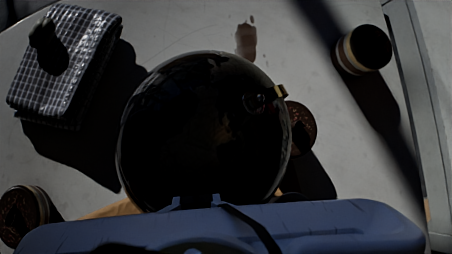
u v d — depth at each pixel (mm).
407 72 769
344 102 602
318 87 575
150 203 288
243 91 282
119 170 285
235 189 299
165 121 254
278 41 528
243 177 298
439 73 707
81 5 344
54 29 271
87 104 381
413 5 659
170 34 439
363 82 616
